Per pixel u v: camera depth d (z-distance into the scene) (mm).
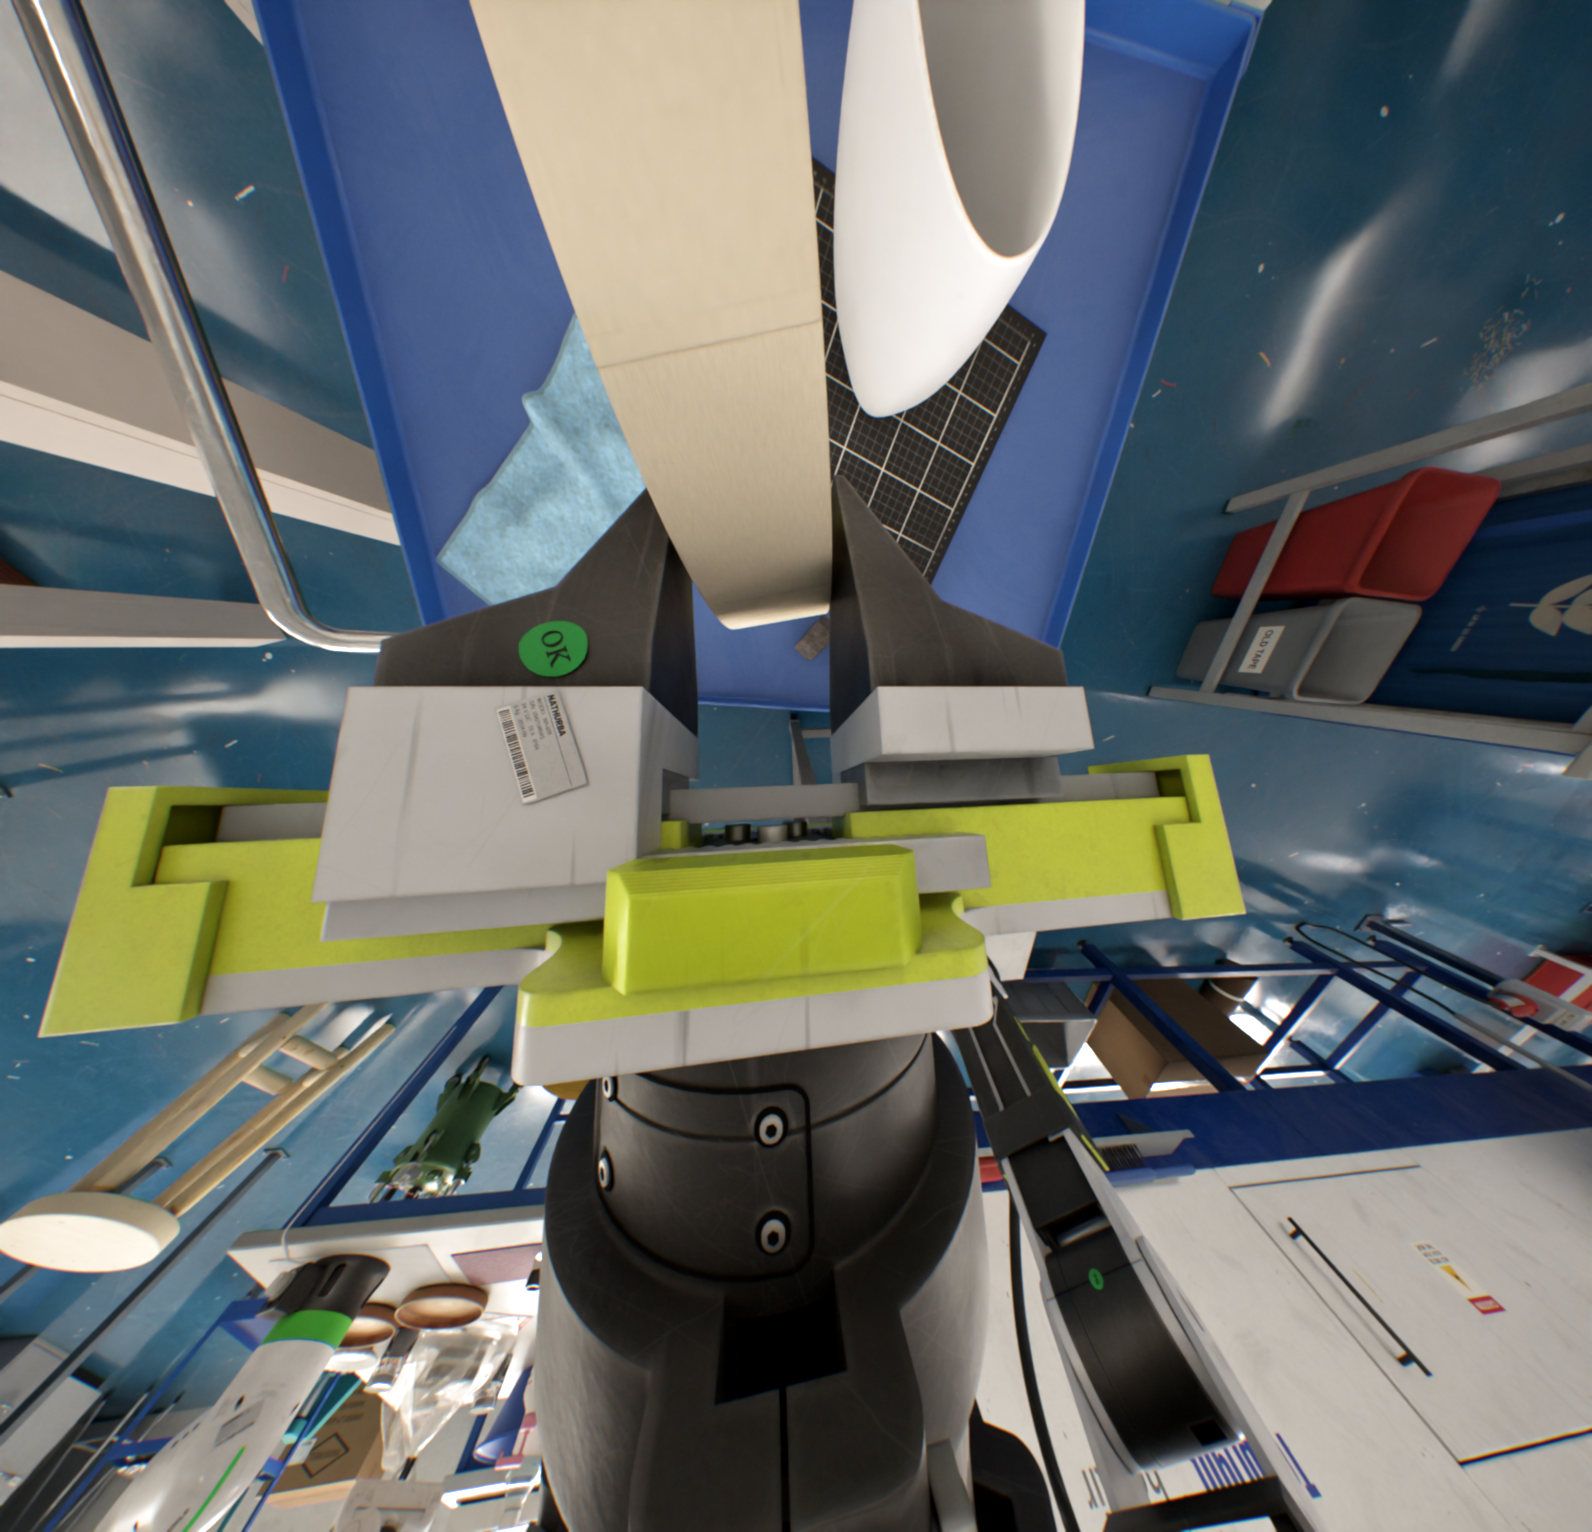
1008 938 600
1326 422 1095
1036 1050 314
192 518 922
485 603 390
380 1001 1532
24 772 1092
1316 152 882
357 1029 1575
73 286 770
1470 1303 791
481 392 331
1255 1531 562
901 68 168
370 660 1074
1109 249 337
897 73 171
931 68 225
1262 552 1108
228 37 682
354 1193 1988
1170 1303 162
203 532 934
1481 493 880
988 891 60
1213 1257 826
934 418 368
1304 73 833
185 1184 1159
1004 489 400
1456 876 1932
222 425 267
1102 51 294
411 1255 769
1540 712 909
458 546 368
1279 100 844
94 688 1032
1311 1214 905
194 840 51
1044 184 191
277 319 815
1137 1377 154
